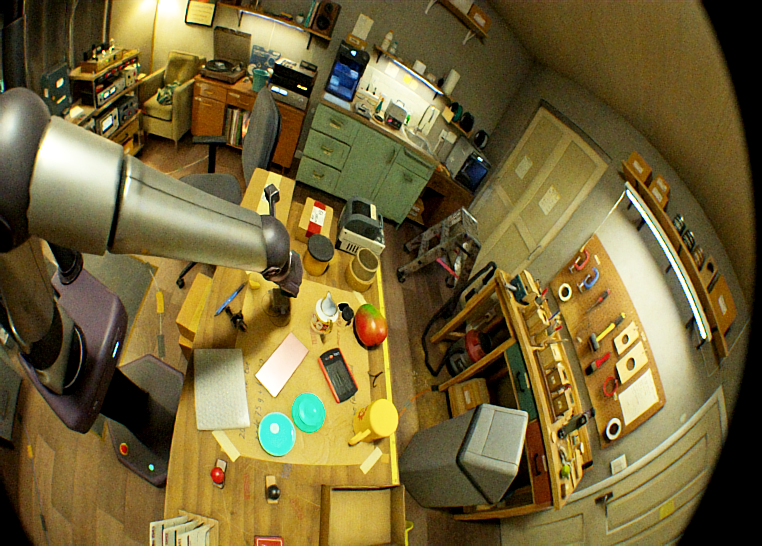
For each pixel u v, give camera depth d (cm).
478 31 165.6
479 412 100.5
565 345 125.0
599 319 100.3
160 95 153.1
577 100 132.5
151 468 53.1
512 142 217.0
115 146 11.2
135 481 54.2
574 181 140.8
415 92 228.1
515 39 174.0
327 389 58.9
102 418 59.2
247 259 27.8
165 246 17.0
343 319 71.3
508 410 92.7
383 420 50.0
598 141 113.7
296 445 46.9
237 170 216.2
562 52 114.3
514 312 126.7
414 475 107.2
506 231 213.7
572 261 132.6
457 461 83.0
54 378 13.2
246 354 54.2
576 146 138.7
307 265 76.7
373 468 50.4
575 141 139.2
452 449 93.5
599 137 112.3
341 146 211.0
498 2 137.0
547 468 71.2
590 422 83.7
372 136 205.9
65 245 7.8
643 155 70.7
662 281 53.8
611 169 102.2
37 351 9.3
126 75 102.4
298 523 35.5
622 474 41.0
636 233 79.2
